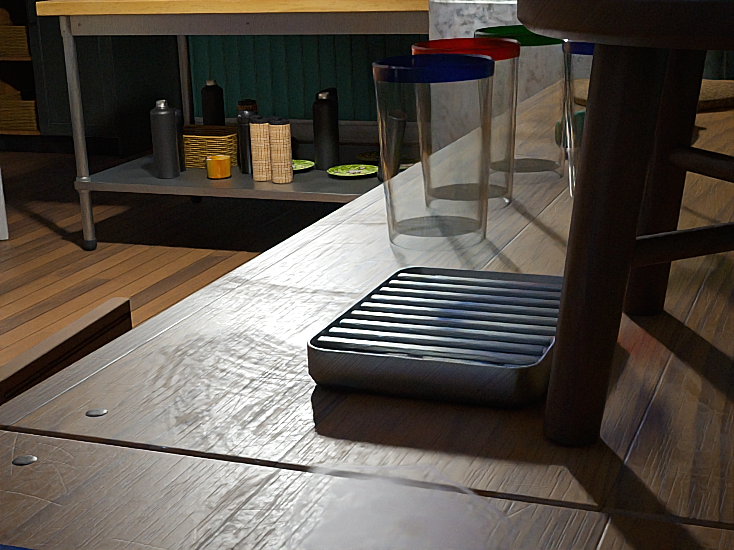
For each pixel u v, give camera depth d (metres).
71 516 0.431
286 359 0.577
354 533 0.410
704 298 0.642
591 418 0.468
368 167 4.194
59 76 6.035
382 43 6.017
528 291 0.600
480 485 0.442
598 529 0.407
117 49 5.923
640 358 0.560
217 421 0.508
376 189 0.933
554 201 0.871
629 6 0.405
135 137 6.123
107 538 0.414
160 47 6.286
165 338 0.614
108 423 0.511
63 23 4.092
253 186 4.043
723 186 0.896
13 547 0.311
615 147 0.443
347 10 3.662
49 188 5.397
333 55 6.129
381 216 0.848
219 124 4.718
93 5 3.978
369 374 0.523
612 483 0.439
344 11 3.667
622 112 0.440
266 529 0.416
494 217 0.832
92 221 4.293
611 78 0.440
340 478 0.452
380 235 0.797
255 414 0.514
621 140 0.443
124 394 0.542
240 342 0.604
